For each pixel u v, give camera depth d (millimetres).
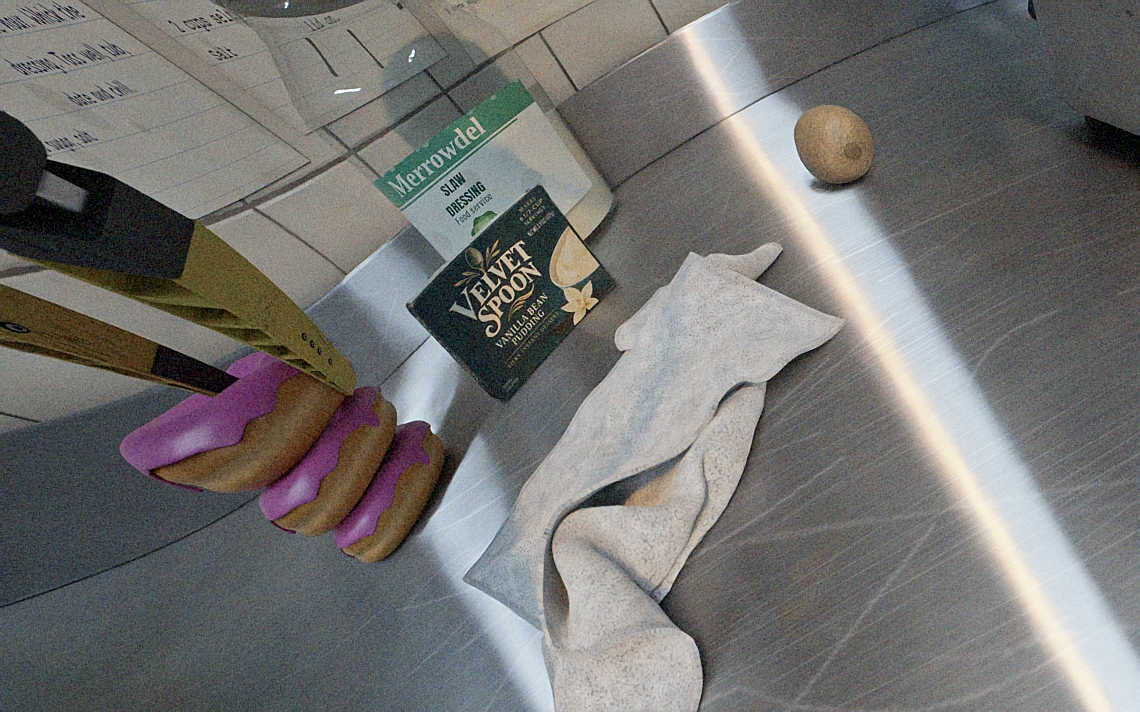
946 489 179
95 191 143
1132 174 248
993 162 288
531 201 283
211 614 346
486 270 276
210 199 366
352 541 250
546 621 159
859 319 240
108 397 420
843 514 186
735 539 194
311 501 222
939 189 286
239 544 422
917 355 217
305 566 333
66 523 454
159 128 343
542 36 391
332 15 334
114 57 326
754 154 414
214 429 191
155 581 430
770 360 224
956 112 344
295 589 318
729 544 193
